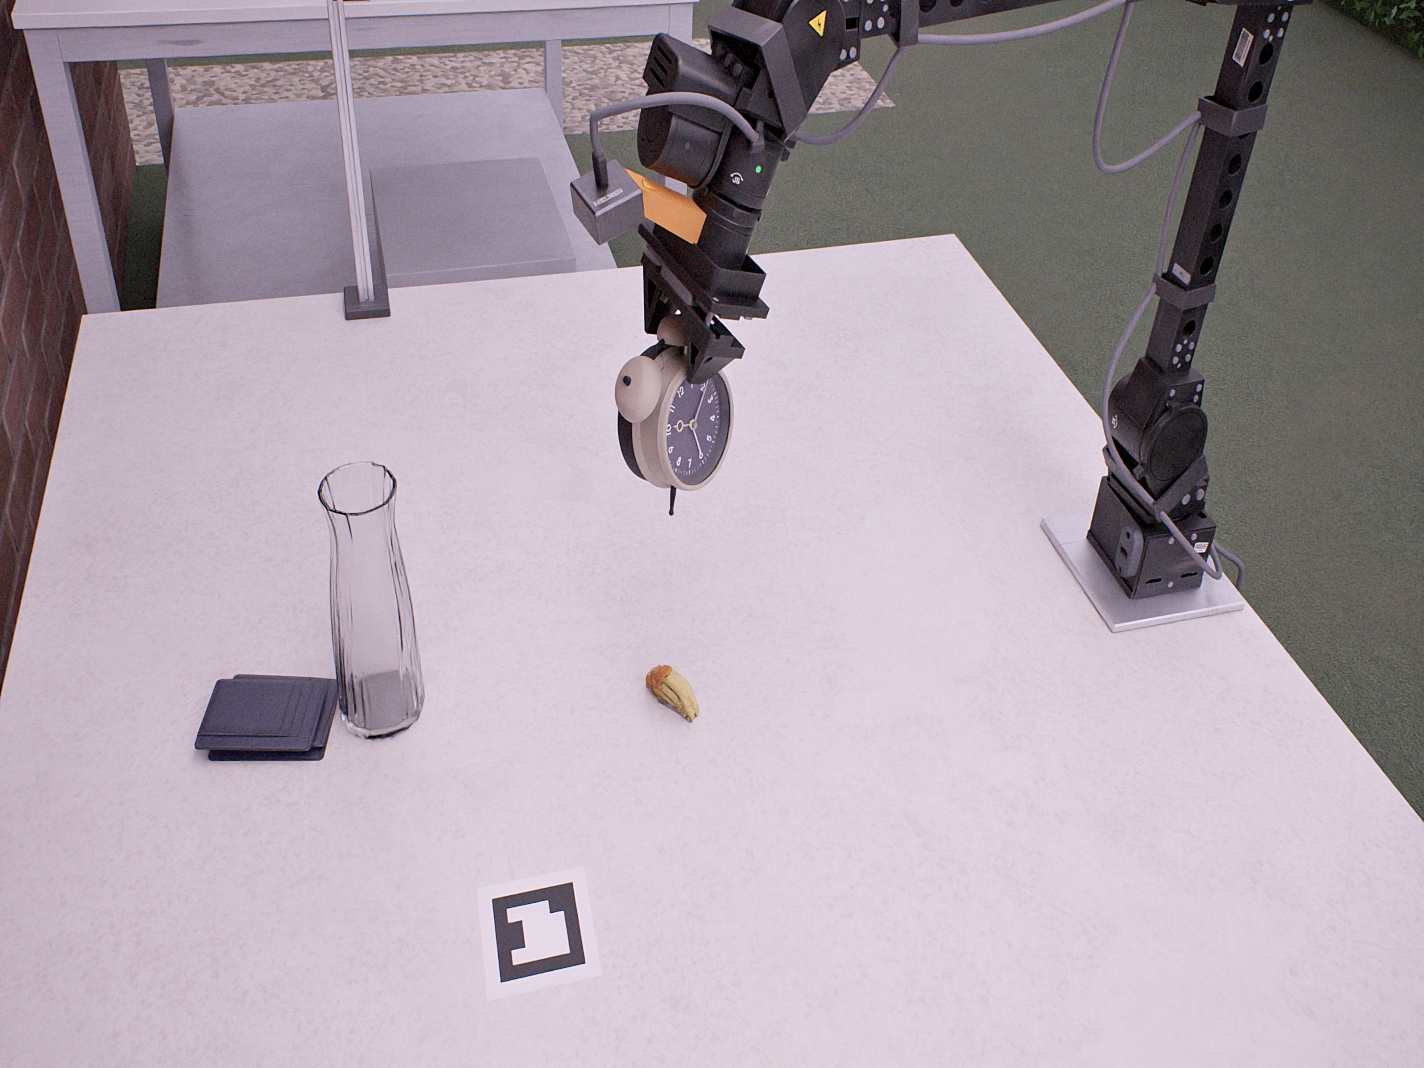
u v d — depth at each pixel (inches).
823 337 68.38
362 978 39.32
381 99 139.02
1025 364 67.41
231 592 51.40
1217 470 115.13
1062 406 64.67
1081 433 63.00
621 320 68.50
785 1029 38.82
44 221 96.47
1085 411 64.44
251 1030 37.94
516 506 56.40
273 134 130.93
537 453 59.35
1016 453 61.48
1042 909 42.54
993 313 71.15
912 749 47.28
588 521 55.92
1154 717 49.24
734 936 41.04
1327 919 42.99
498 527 55.28
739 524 56.37
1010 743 47.80
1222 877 43.96
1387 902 43.65
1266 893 43.59
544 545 54.57
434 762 45.58
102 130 125.81
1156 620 52.87
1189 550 51.65
